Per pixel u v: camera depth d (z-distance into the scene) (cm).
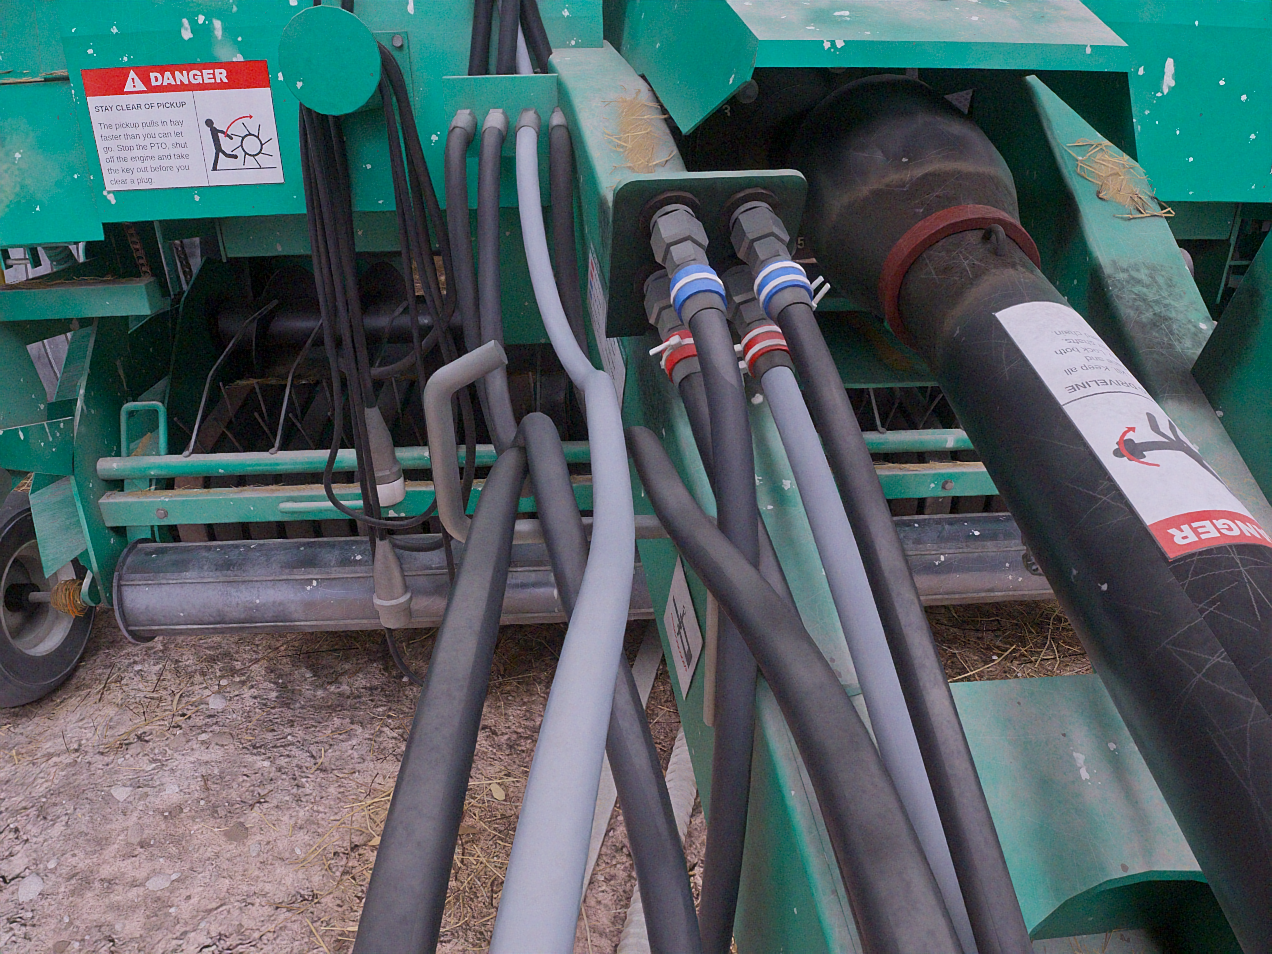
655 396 54.2
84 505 118.8
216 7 82.9
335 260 83.0
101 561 122.5
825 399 39.7
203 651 172.8
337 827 132.0
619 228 48.6
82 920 116.0
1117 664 30.9
